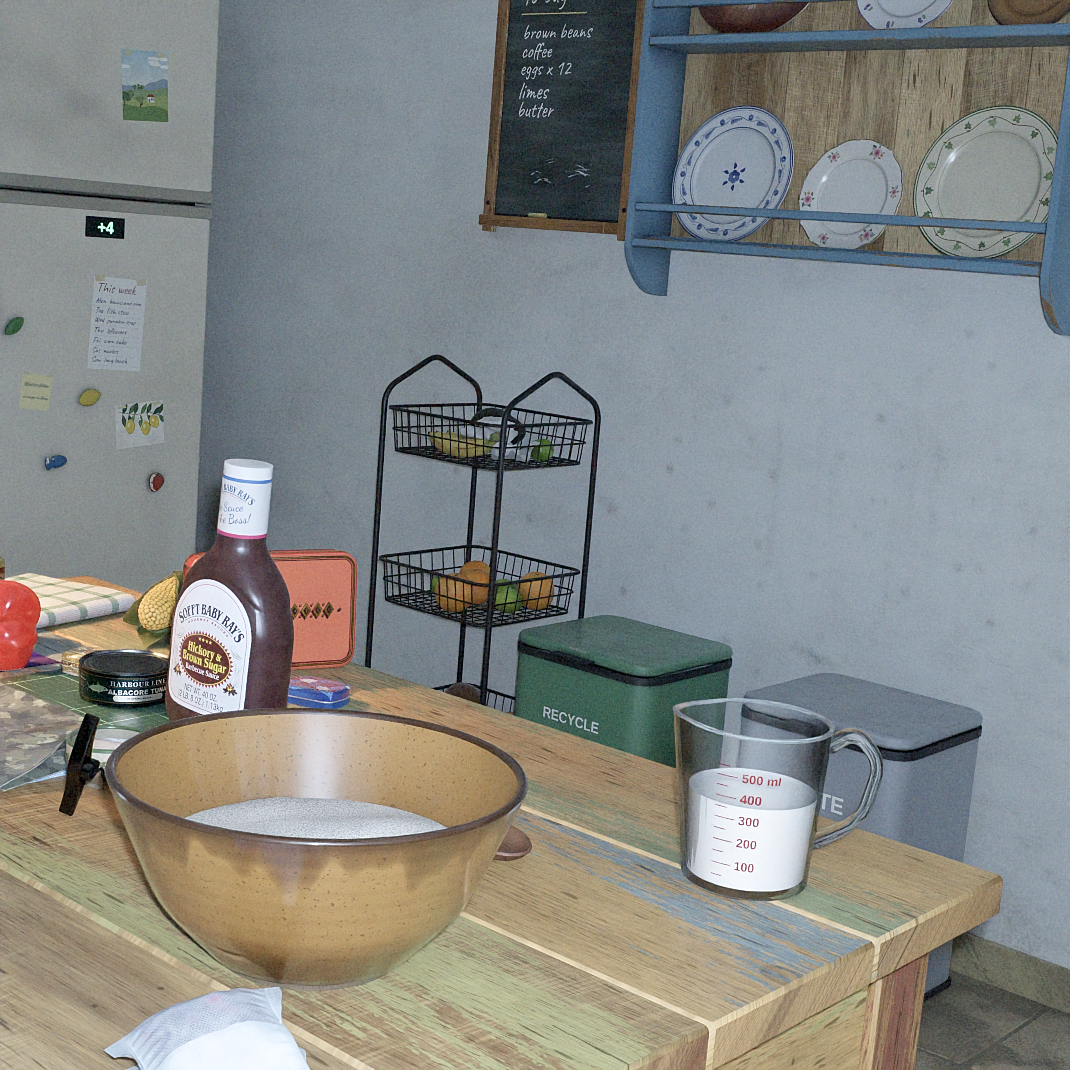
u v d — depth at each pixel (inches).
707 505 126.91
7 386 137.92
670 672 116.04
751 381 123.38
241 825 40.52
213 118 148.80
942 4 108.80
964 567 112.99
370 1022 36.25
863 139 114.90
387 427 149.88
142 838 35.96
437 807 42.01
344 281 152.22
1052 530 108.60
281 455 160.04
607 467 133.18
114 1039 34.64
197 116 147.43
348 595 65.27
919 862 48.90
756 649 124.90
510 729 59.08
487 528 142.54
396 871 34.99
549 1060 35.18
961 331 111.83
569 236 134.00
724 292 124.38
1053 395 107.86
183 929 37.60
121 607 71.39
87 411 144.13
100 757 48.88
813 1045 44.84
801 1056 44.43
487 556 142.79
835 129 116.58
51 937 39.25
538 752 56.64
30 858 43.88
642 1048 36.05
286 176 156.48
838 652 120.14
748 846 44.36
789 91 118.83
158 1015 33.12
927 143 111.98
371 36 147.45
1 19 131.96
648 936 42.06
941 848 107.23
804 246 115.29
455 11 140.47
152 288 146.98
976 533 112.21
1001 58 108.01
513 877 45.28
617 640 121.15
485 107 139.02
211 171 149.63
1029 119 106.73
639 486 131.16
